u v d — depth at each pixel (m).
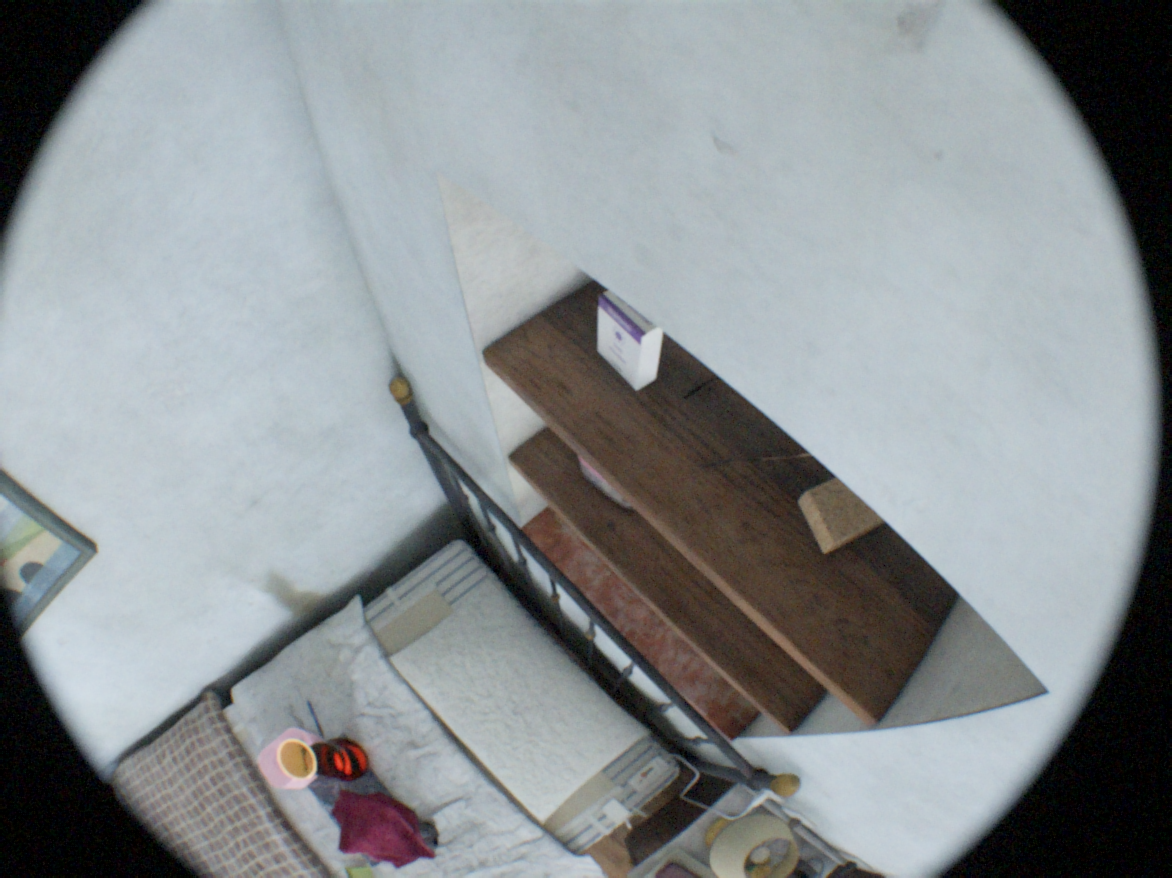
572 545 1.058
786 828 0.780
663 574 0.738
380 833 1.044
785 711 0.615
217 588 1.107
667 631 0.956
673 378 0.610
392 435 1.270
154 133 0.465
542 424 0.869
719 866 0.758
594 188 0.285
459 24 0.270
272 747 1.120
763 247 0.218
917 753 0.336
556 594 1.077
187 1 0.361
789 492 0.529
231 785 1.094
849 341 0.209
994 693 0.241
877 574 0.472
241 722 1.236
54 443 0.572
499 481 0.988
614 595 0.999
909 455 0.212
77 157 0.384
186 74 0.443
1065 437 0.132
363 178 0.594
